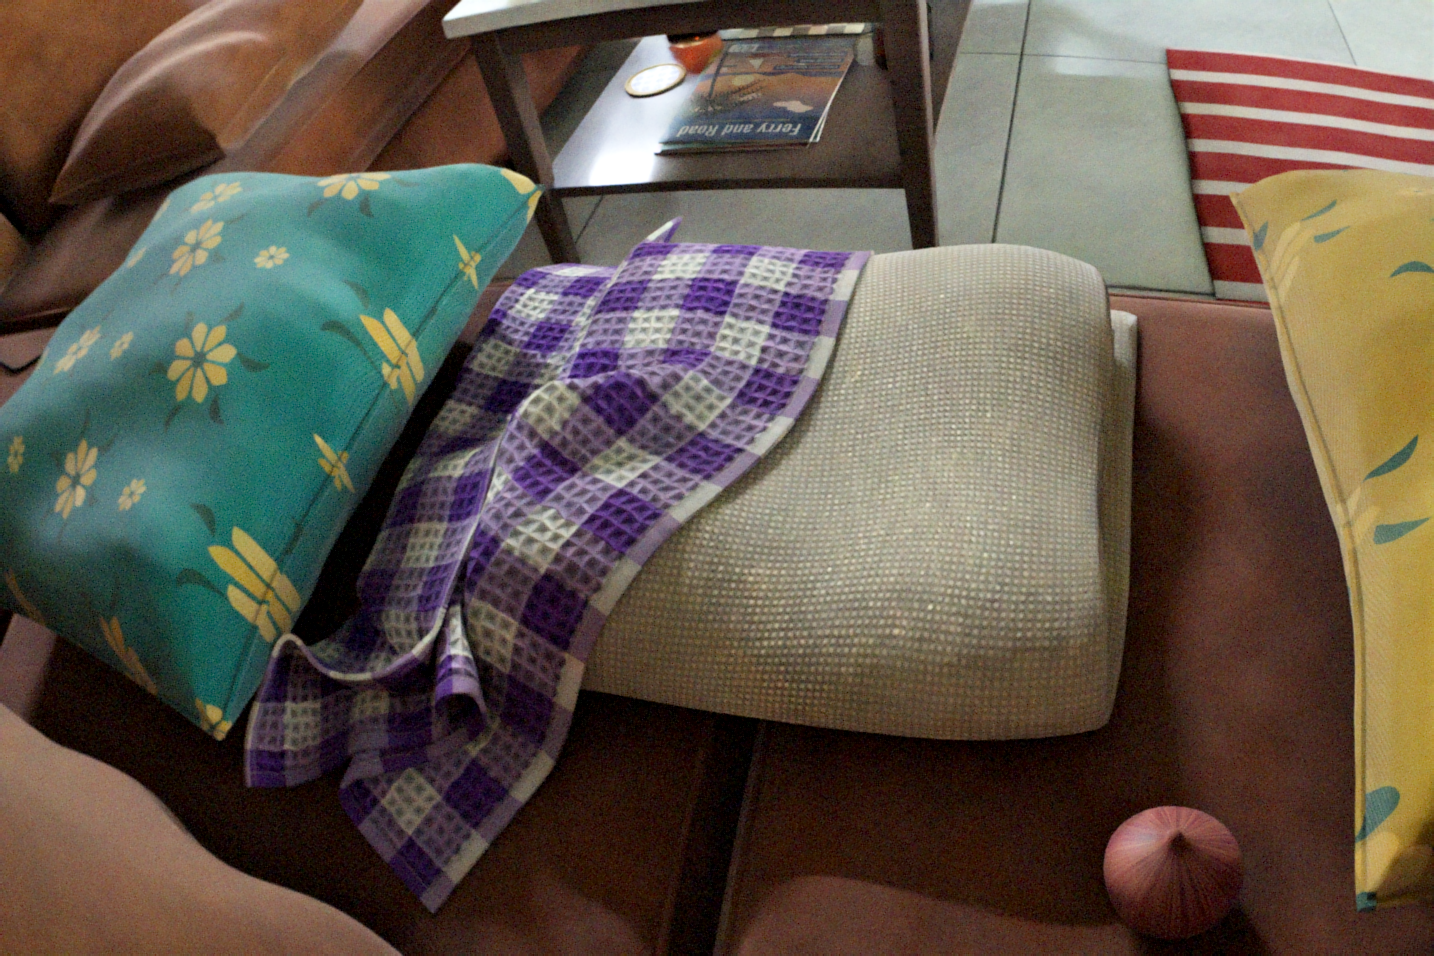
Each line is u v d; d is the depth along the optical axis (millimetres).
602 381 469
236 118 760
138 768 421
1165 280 1231
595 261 1305
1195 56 1563
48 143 782
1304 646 458
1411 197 436
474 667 426
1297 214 486
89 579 346
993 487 455
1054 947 385
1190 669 455
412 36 1023
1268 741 431
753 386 509
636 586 432
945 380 500
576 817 425
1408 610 345
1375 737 340
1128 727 441
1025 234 1289
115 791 287
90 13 786
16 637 481
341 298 456
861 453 485
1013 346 502
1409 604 345
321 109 895
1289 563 485
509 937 389
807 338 526
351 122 938
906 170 1111
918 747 443
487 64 998
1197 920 354
